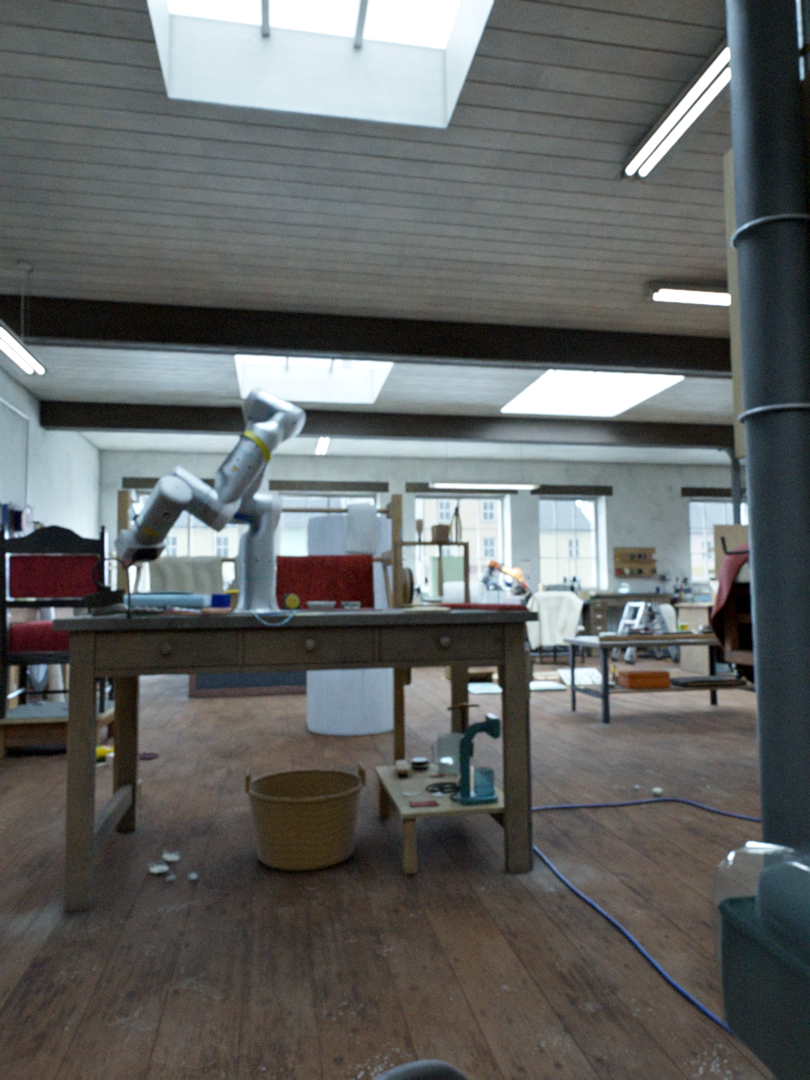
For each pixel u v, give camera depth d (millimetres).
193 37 3048
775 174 1184
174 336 5126
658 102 3069
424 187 3692
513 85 2963
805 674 1128
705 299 4962
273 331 5257
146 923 2002
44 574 4131
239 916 2040
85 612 9402
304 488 10643
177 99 3021
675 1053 1414
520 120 3176
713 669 5750
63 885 2272
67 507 8579
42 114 3103
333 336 5336
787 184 1181
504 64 2840
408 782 2713
